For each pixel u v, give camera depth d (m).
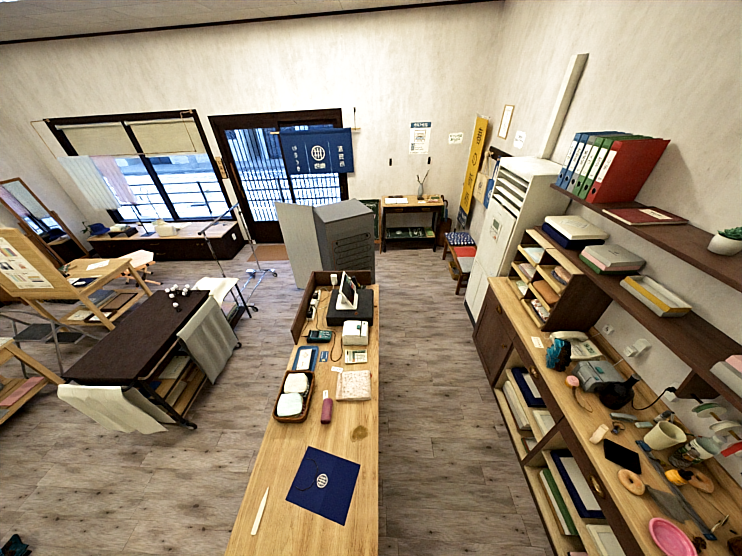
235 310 3.080
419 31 3.044
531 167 1.931
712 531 0.935
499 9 2.898
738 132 1.005
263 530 1.017
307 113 3.604
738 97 1.004
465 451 1.967
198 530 1.683
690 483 1.061
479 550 1.545
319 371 1.590
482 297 2.661
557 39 2.019
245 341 2.983
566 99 1.872
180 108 3.665
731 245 0.924
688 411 1.177
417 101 3.462
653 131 1.317
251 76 3.395
